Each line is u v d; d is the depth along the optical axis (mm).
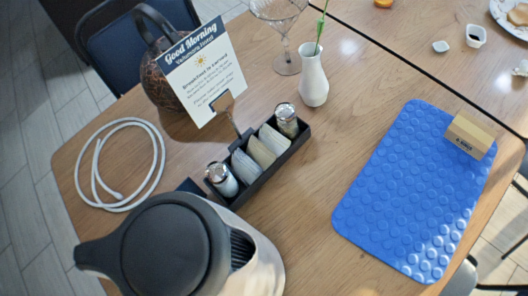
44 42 1958
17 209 1171
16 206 1180
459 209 498
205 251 241
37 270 1006
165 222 252
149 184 532
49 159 1359
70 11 1411
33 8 2305
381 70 685
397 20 784
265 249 353
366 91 652
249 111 626
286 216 503
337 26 771
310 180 541
